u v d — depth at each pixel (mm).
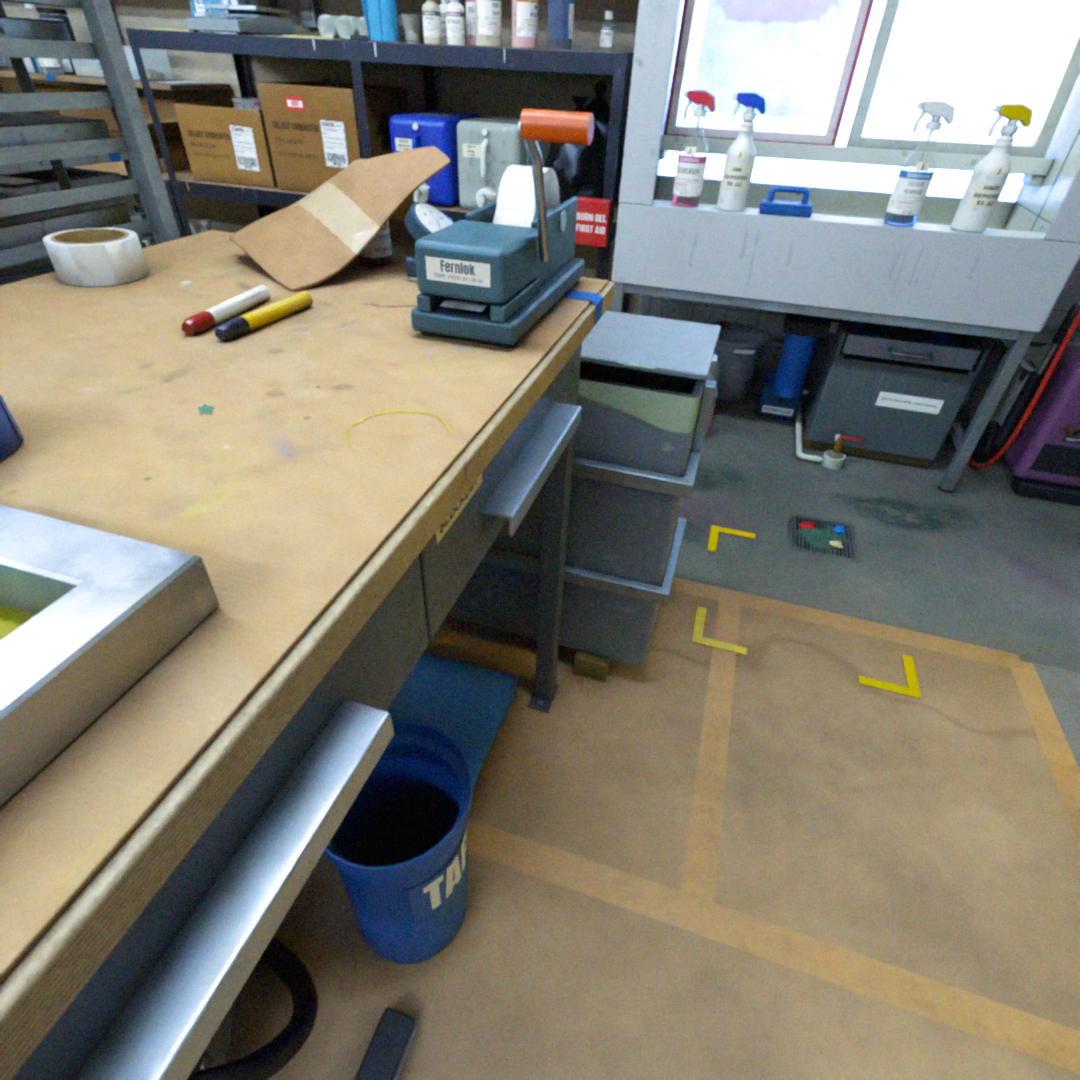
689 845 1161
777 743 1344
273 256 847
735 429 2512
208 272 856
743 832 1185
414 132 2343
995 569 1851
